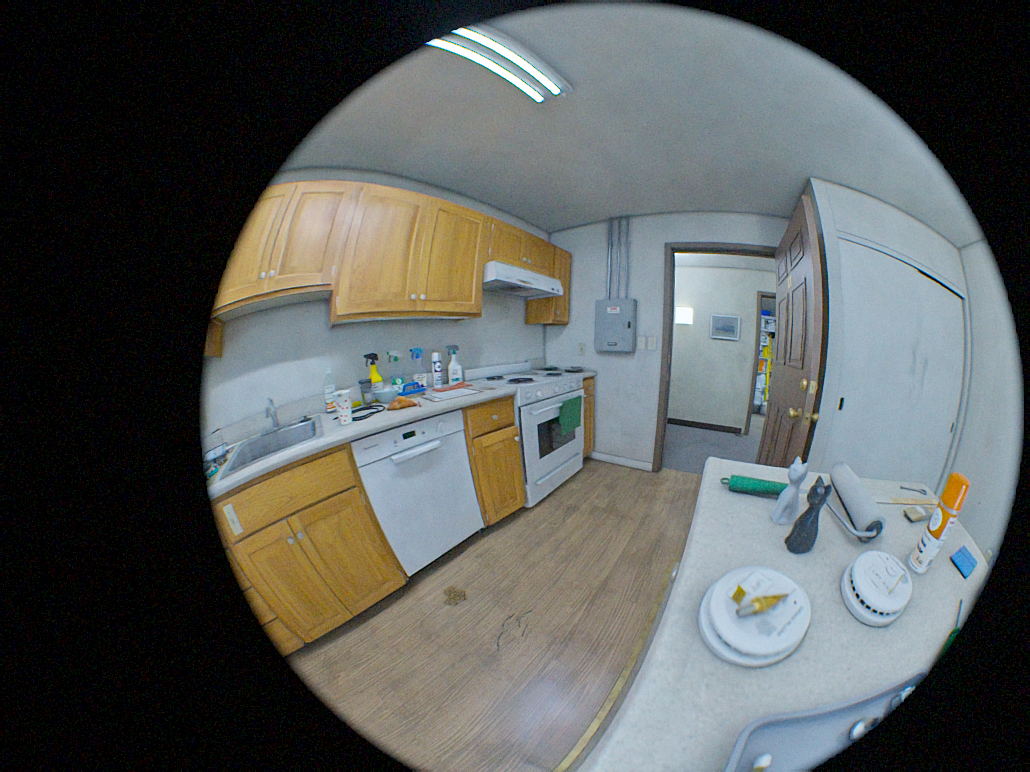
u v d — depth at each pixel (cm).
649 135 79.2
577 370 225.3
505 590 99.8
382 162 47.9
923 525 18.3
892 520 24.4
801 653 11.4
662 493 200.4
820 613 15.2
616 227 196.5
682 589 23.3
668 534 151.2
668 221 176.9
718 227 161.8
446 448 106.9
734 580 20.2
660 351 209.8
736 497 41.7
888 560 14.5
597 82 39.4
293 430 50.3
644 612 94.0
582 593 104.8
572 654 70.3
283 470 30.2
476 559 116.5
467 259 122.0
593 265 215.1
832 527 28.9
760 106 36.0
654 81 37.2
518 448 151.3
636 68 29.5
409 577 87.2
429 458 97.8
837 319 96.1
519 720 34.6
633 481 219.3
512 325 210.7
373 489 69.8
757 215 144.2
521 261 164.0
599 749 5.8
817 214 83.9
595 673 61.8
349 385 90.4
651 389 220.9
